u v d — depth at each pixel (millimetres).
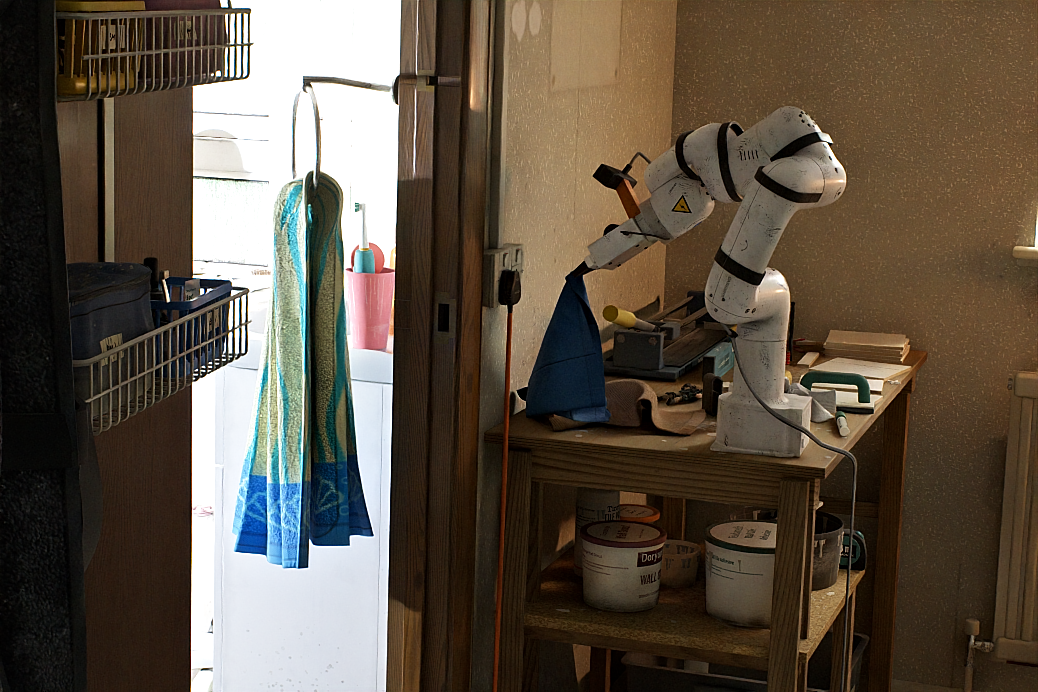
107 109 1893
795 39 4181
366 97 4606
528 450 3315
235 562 3525
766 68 4209
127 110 1954
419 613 3243
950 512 4230
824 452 3233
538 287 3538
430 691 3272
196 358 1854
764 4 4190
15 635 1427
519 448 3322
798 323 4271
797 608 3185
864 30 4133
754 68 4217
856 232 4202
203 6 1830
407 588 3243
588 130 3736
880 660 4250
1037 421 4086
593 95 3746
